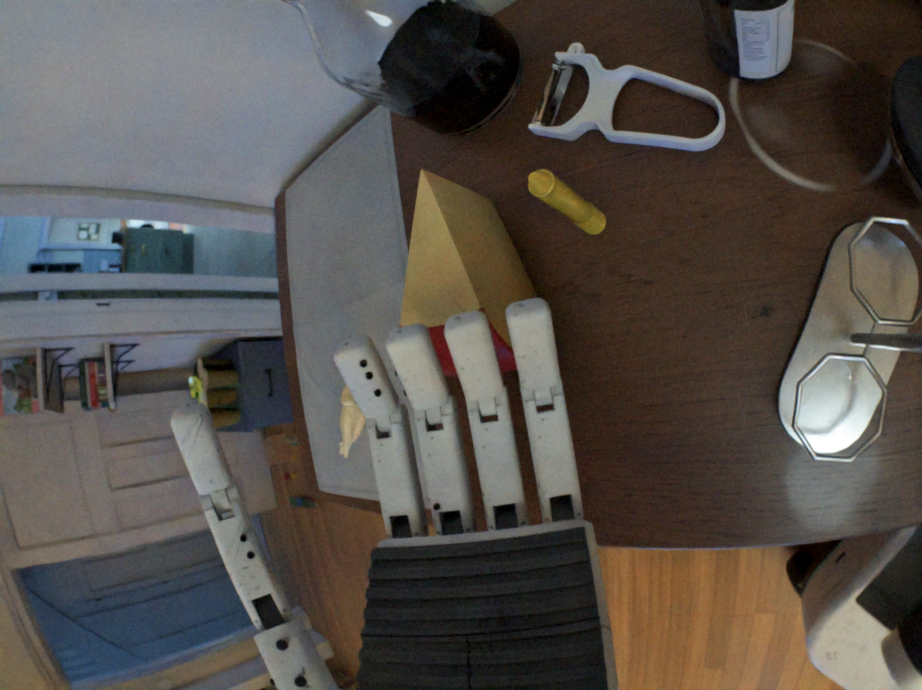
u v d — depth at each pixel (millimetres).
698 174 176
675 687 796
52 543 1181
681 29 161
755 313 165
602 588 97
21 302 725
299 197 454
